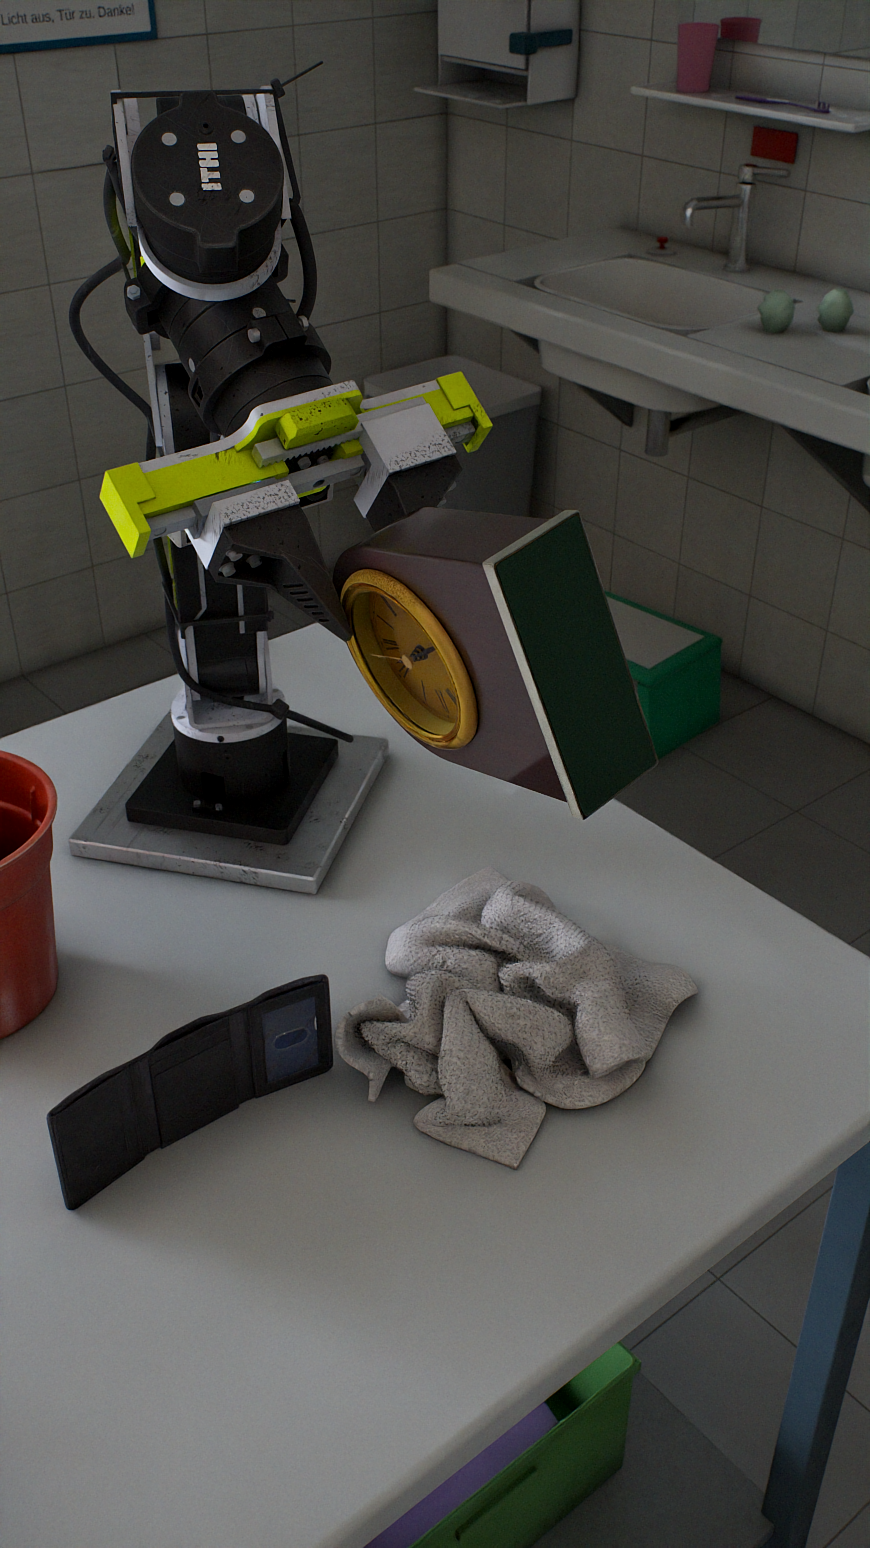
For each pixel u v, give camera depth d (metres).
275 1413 0.773
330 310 3.233
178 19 2.729
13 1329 0.816
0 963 0.965
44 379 2.868
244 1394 0.782
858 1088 0.968
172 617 1.085
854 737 2.926
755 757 2.864
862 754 2.873
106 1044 1.002
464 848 1.189
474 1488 1.331
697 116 2.688
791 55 2.493
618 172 2.882
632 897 1.136
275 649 1.470
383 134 3.123
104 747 1.317
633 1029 0.959
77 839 1.171
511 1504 1.276
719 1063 0.987
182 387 0.898
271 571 0.639
